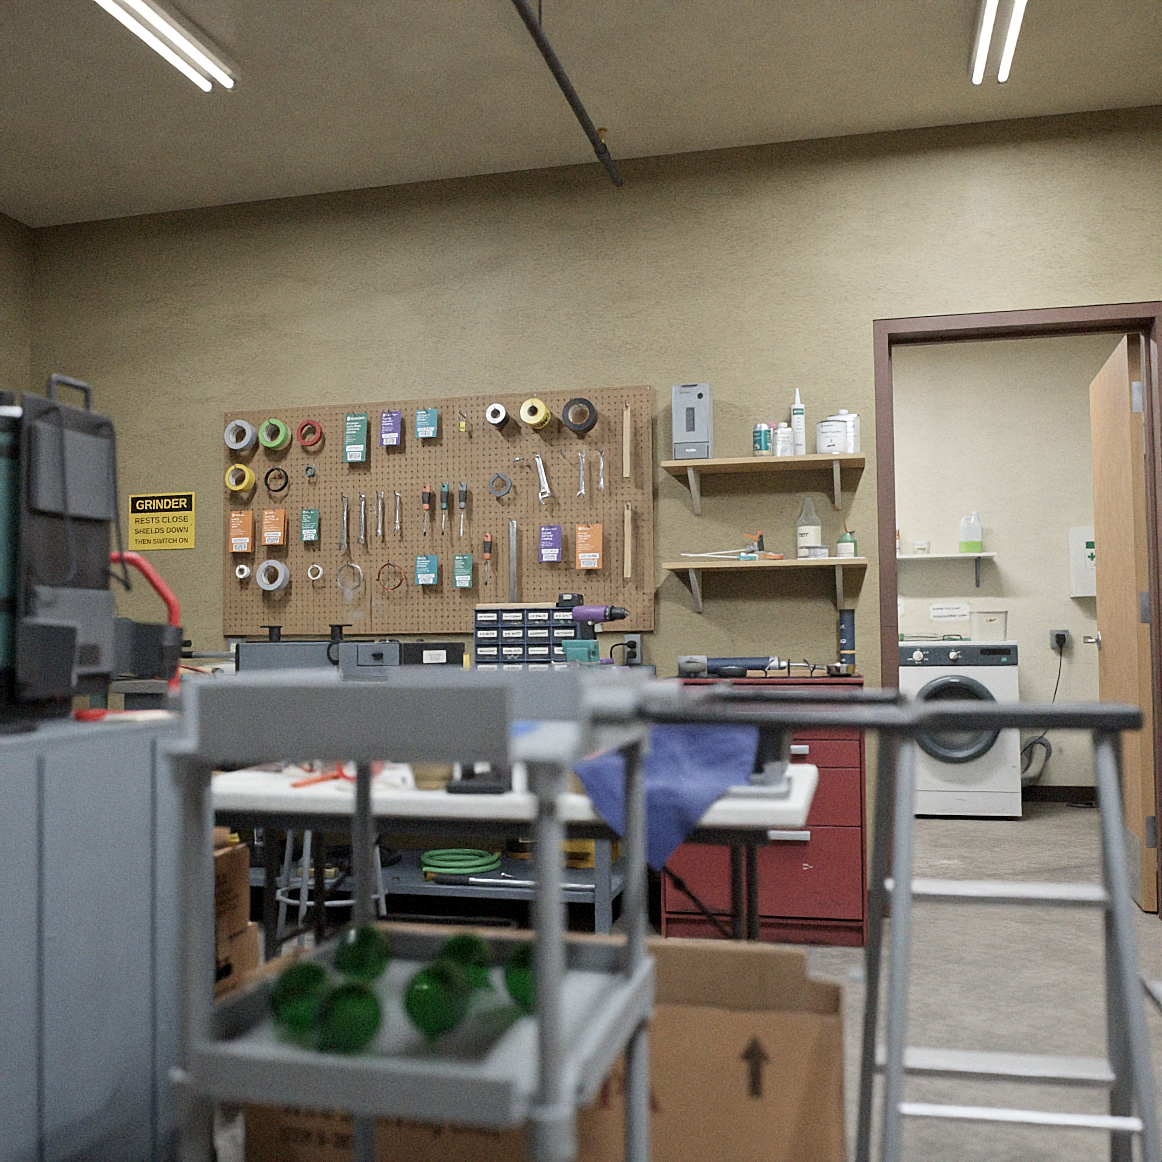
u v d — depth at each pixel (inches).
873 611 165.48
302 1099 44.71
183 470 193.46
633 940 59.72
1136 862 167.46
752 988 65.44
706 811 77.09
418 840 180.52
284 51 143.46
